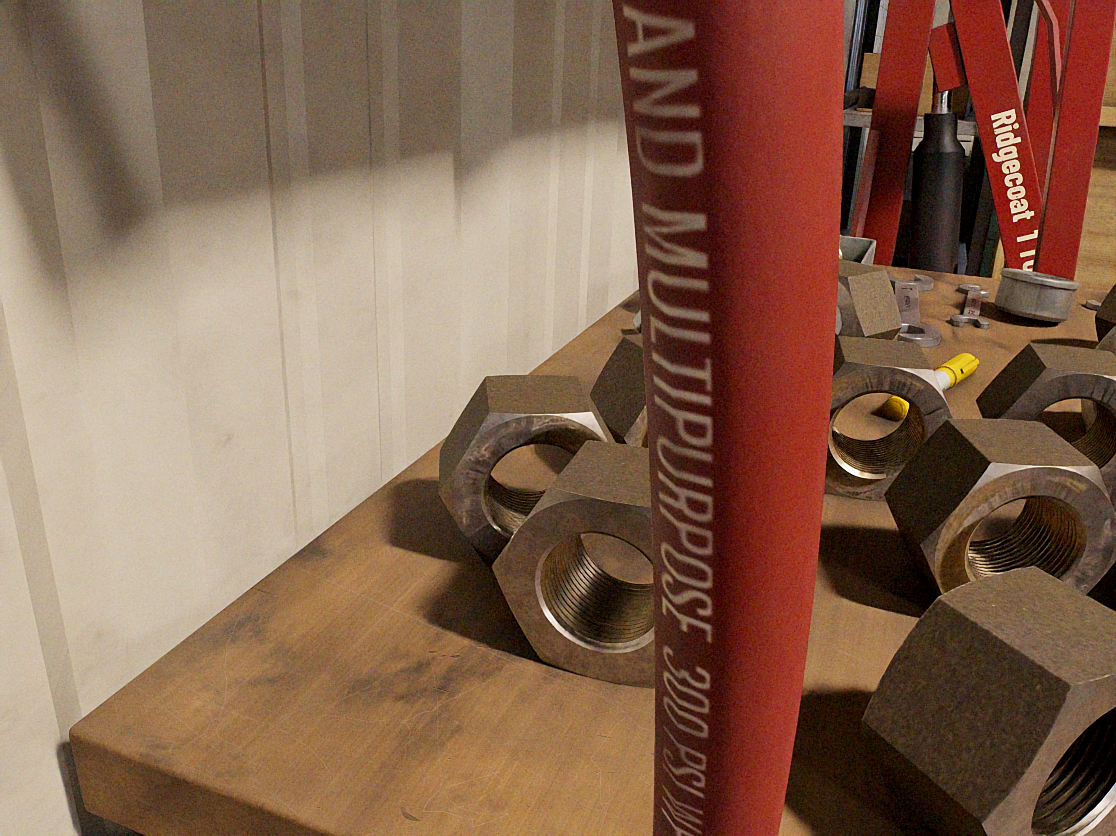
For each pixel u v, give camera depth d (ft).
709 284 0.243
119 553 1.195
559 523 1.084
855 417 1.992
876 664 1.193
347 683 1.119
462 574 1.356
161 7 1.023
